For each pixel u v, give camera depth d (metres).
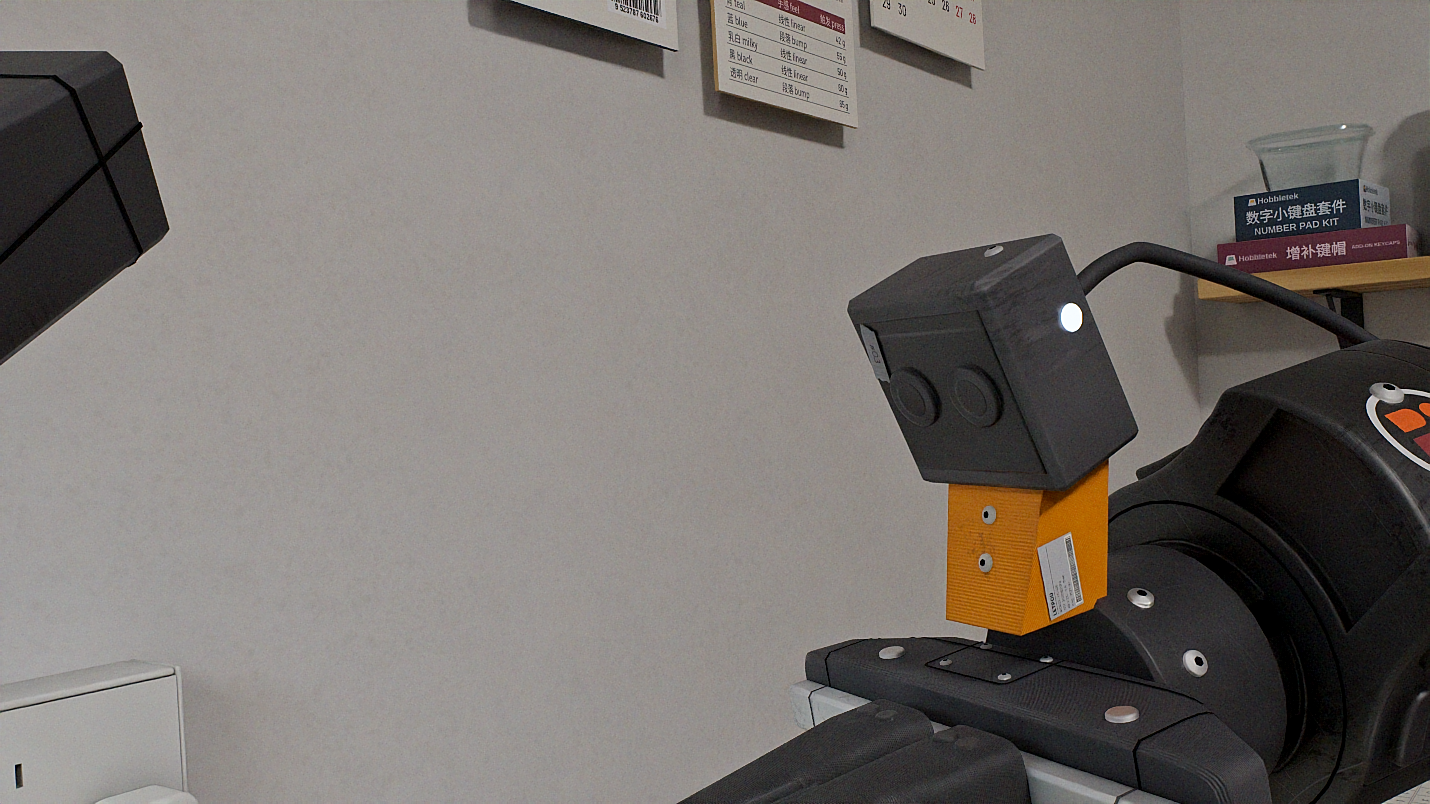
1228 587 0.255
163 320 0.490
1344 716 0.246
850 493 0.887
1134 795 0.207
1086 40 1.285
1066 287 0.232
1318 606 0.246
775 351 0.821
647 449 0.716
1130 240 1.365
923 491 0.972
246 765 0.511
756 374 0.803
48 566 0.452
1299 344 1.470
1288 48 1.465
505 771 0.621
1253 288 0.284
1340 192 1.314
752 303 0.803
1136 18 1.410
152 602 0.482
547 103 0.663
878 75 0.943
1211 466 0.262
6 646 0.440
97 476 0.467
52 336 0.457
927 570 0.972
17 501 0.445
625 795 0.689
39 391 0.452
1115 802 0.207
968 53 1.026
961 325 0.230
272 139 0.532
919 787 0.218
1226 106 1.508
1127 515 0.285
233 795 0.506
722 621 0.765
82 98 0.139
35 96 0.133
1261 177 1.487
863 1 0.930
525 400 0.642
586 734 0.667
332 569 0.547
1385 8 1.405
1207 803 0.197
